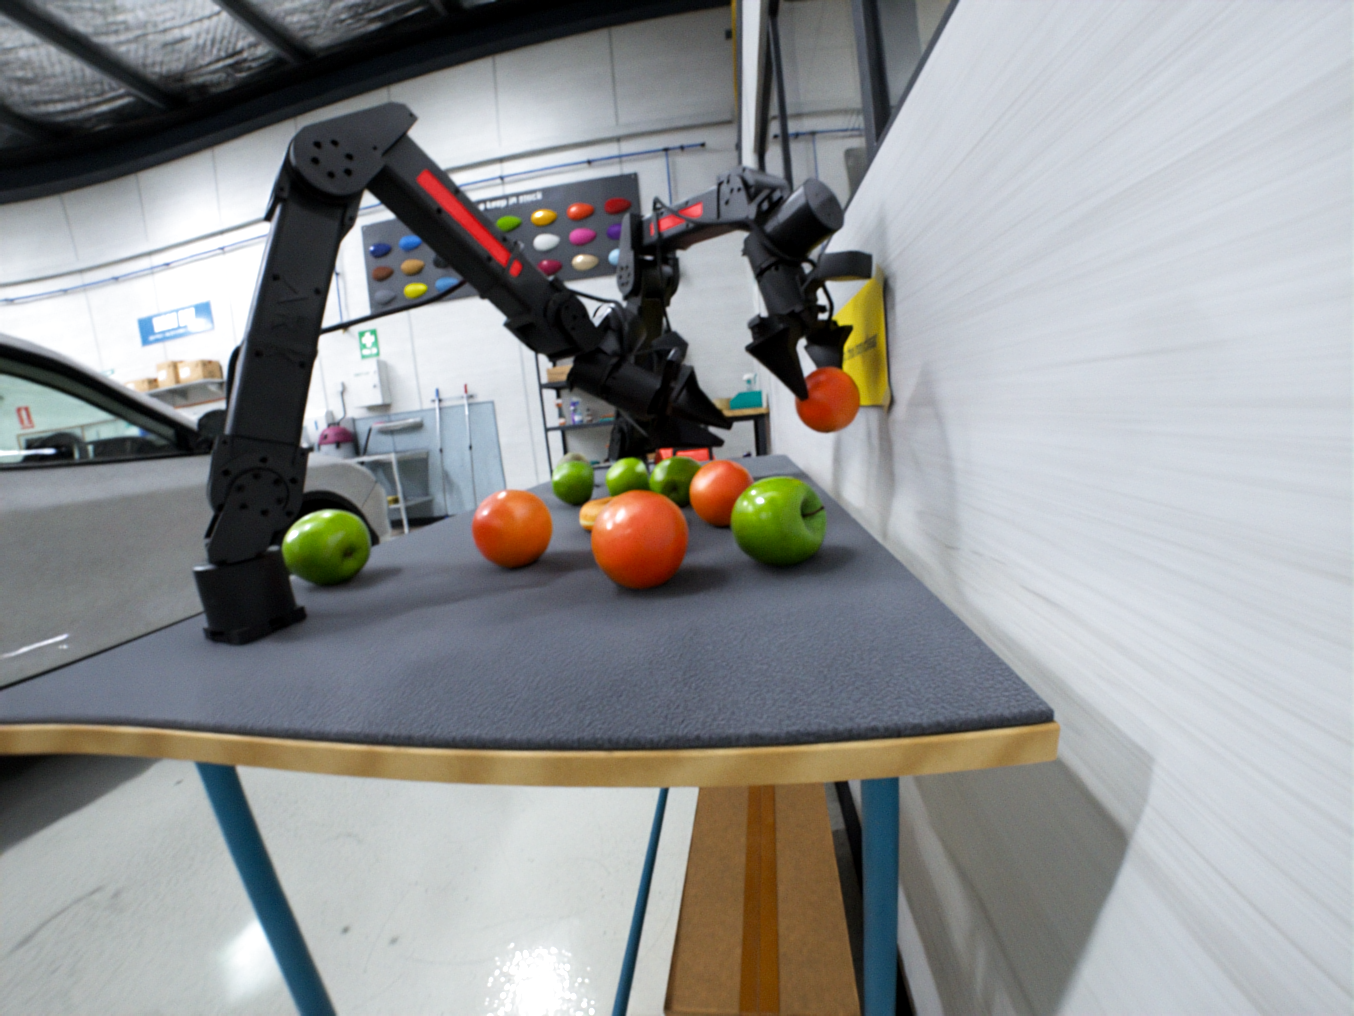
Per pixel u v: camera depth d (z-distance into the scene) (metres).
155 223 4.748
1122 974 0.197
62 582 1.169
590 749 0.196
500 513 0.425
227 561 0.297
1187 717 0.168
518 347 4.758
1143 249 0.174
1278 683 0.132
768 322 0.497
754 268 0.549
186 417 1.629
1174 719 0.175
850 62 2.313
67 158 4.585
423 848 0.984
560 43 4.211
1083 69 0.187
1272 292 0.126
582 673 0.249
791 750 0.187
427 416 4.938
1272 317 0.127
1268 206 0.123
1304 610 0.124
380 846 0.986
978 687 0.202
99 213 4.767
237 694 0.239
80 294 4.962
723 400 3.738
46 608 1.135
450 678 0.251
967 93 0.288
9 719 0.222
